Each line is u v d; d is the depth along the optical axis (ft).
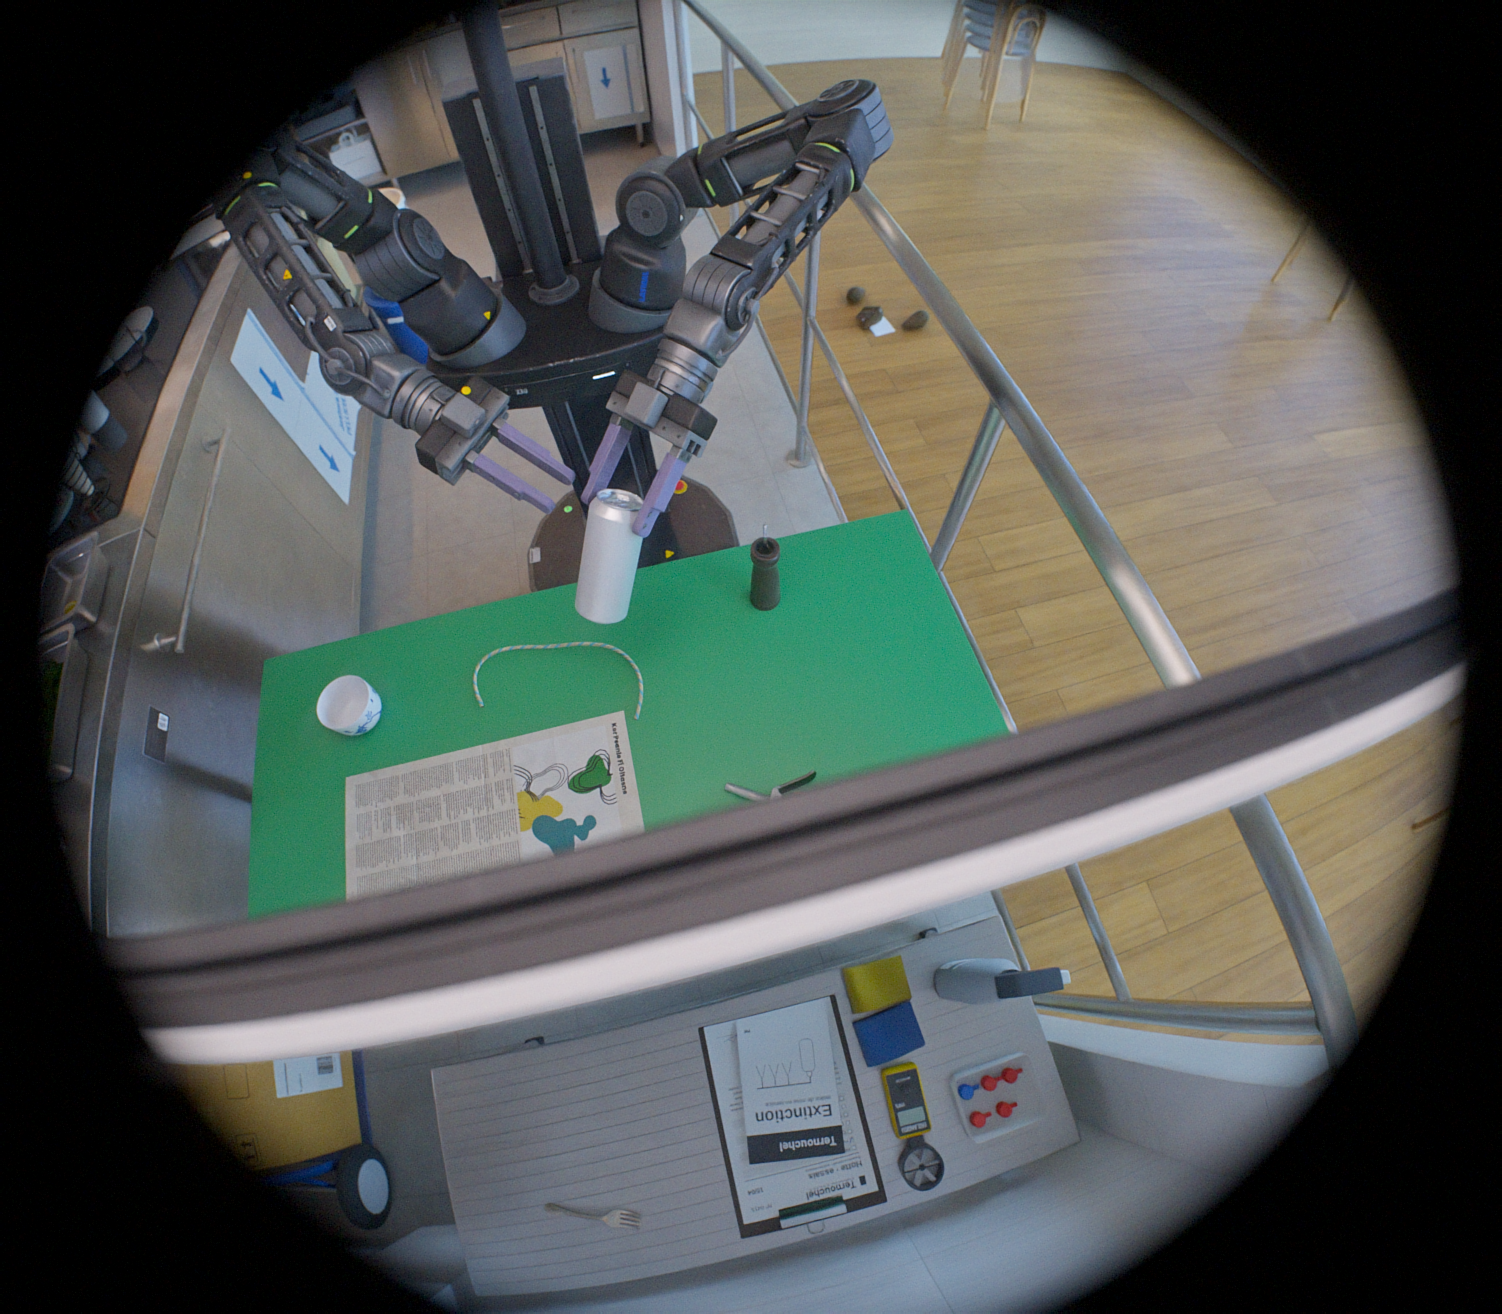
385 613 6.278
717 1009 3.225
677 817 2.720
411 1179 4.086
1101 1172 2.649
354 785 2.806
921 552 3.308
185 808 3.072
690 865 0.370
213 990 0.326
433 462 2.126
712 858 0.372
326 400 5.794
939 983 3.138
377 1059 4.474
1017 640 5.976
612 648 3.076
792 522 6.658
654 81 8.977
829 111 2.207
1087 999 3.356
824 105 2.221
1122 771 0.373
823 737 2.867
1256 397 7.507
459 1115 2.986
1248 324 8.232
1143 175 10.310
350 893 2.589
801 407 6.322
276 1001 0.322
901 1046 3.059
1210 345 7.968
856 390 7.529
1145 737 0.398
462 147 2.834
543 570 5.459
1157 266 8.828
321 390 5.719
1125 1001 2.973
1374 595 6.133
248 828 3.555
